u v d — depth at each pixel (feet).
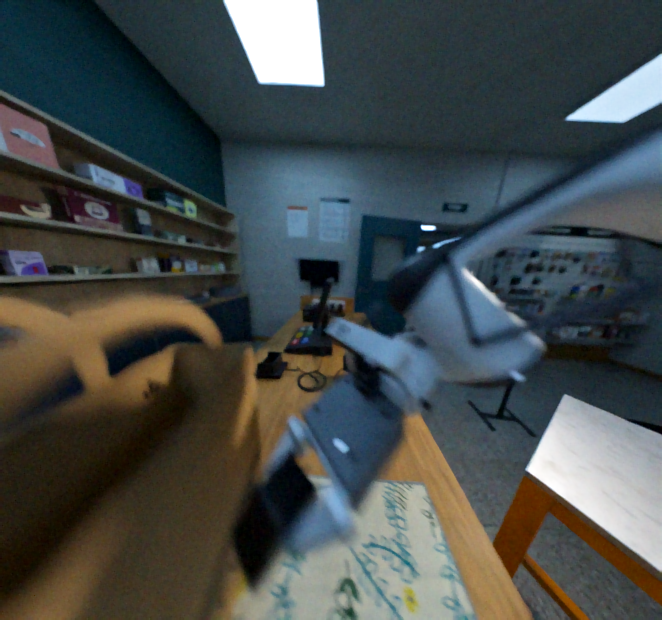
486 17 3.206
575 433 1.300
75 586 0.196
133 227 4.076
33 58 2.685
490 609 0.628
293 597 0.629
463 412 4.912
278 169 6.921
